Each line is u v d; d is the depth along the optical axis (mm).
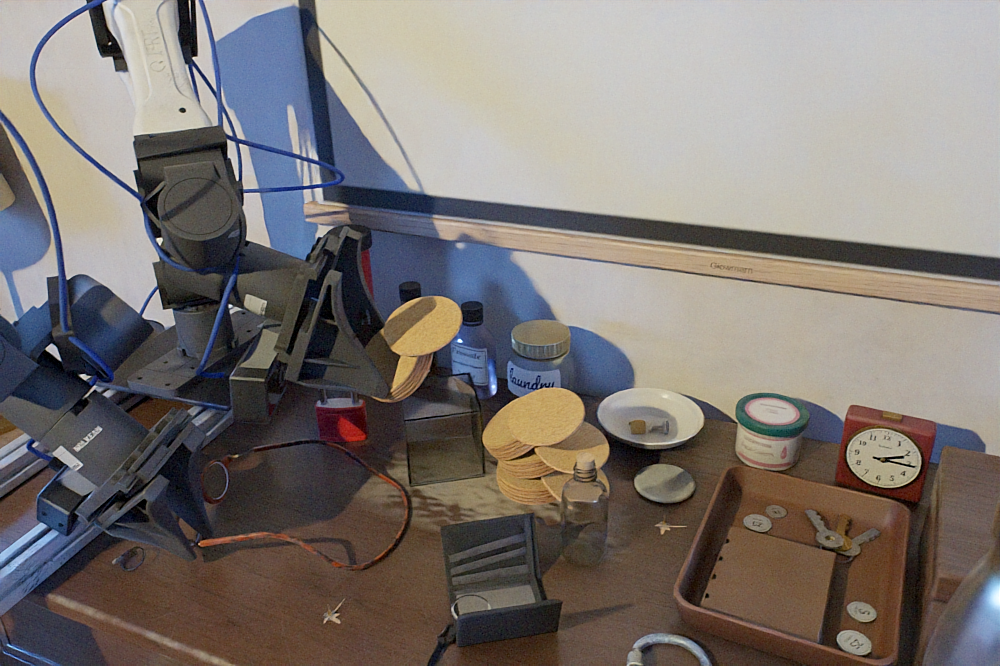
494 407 959
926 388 842
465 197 949
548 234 918
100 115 1149
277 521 790
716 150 813
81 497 717
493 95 884
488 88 883
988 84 699
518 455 778
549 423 763
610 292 942
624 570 717
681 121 815
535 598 684
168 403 989
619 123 841
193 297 942
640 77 814
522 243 935
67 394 644
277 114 1028
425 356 735
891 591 669
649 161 845
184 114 731
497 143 905
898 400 859
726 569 685
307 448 897
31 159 533
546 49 840
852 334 850
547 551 742
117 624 683
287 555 747
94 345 652
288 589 709
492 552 704
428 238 1013
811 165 783
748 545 710
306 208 1039
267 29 983
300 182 1057
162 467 701
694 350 930
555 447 782
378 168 981
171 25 773
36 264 1342
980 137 718
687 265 866
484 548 702
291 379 696
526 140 890
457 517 787
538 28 835
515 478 808
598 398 970
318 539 765
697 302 904
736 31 762
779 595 658
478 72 880
